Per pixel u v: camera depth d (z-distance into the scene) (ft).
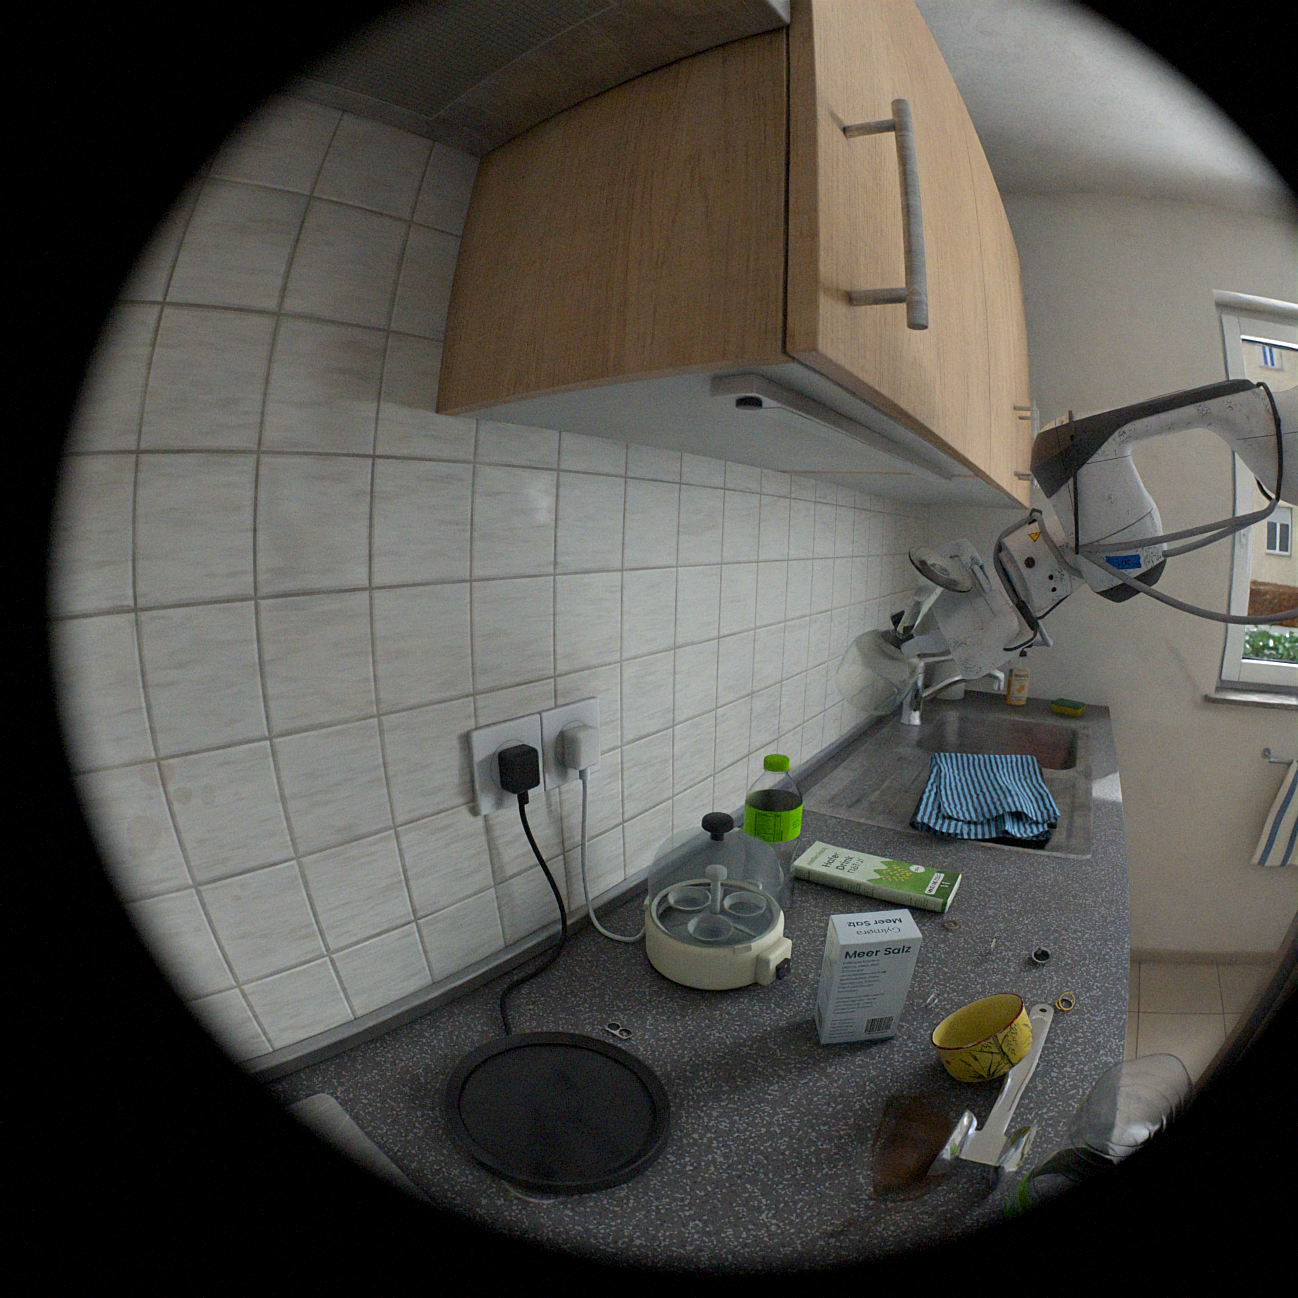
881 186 1.193
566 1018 1.532
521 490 1.772
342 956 1.226
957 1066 1.204
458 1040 1.324
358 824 1.330
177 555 0.891
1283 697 4.229
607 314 1.146
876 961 1.434
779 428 1.748
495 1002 1.544
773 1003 1.688
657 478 2.326
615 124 1.116
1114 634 5.133
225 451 0.969
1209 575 4.575
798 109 0.899
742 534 2.902
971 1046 1.185
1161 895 4.810
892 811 3.240
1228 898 4.355
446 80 0.945
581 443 1.964
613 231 1.129
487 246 1.349
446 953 1.556
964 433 2.028
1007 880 2.398
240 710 1.047
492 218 1.341
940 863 2.612
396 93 0.938
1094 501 1.576
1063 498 1.657
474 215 1.385
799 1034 1.531
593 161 1.153
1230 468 4.357
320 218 1.024
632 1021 1.560
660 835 2.537
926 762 3.967
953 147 2.059
